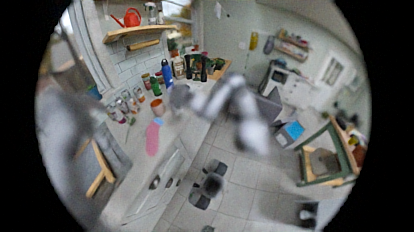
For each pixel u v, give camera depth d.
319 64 1.037
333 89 0.996
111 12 0.199
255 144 0.145
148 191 0.303
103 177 0.184
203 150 1.194
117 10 0.222
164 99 0.592
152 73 0.768
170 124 0.438
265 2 0.890
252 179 0.849
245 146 0.157
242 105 0.200
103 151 0.281
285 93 1.740
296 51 1.233
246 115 0.183
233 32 1.113
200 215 0.580
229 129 1.448
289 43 1.288
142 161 0.289
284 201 0.521
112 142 0.325
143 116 0.475
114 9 0.201
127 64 0.500
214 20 1.078
